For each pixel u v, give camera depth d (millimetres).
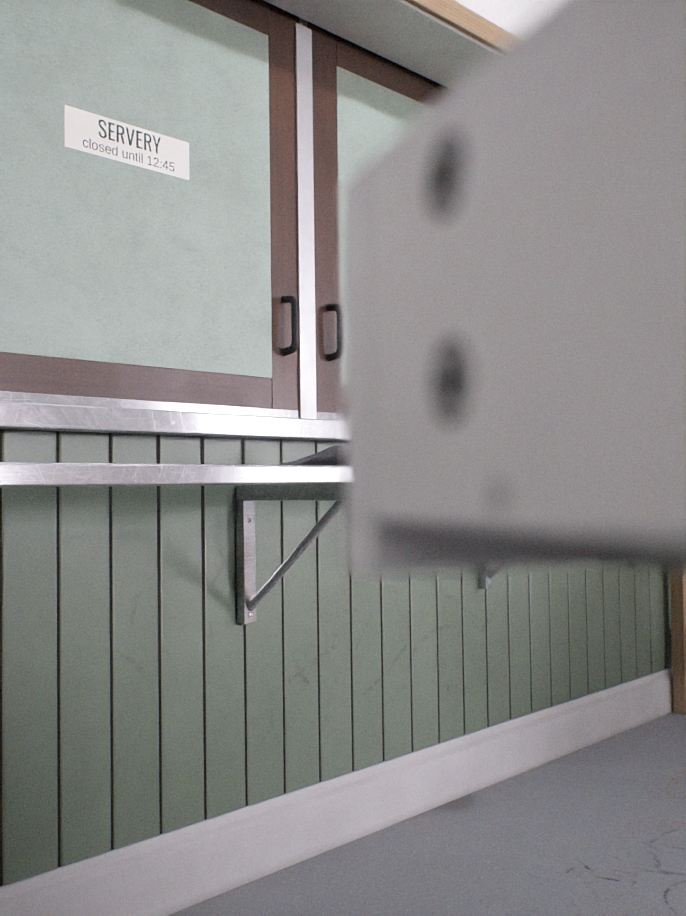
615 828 1977
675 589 2961
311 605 1889
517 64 131
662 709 2928
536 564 196
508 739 2334
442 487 153
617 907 1609
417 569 185
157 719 1620
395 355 171
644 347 105
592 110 115
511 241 133
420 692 2122
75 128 1820
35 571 1468
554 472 122
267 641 1803
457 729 2213
